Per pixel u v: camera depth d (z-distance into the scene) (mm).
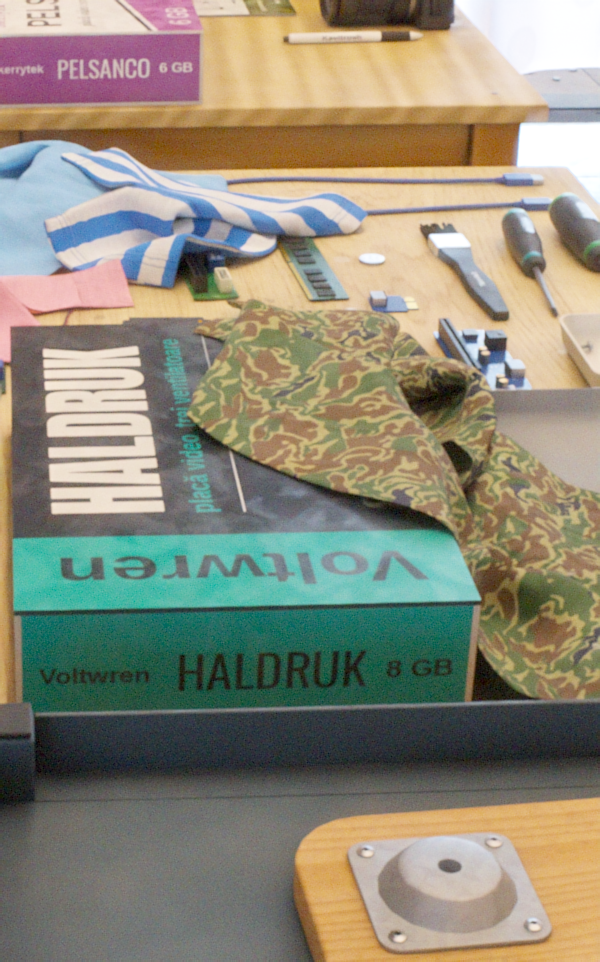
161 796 814
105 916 745
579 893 722
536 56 3982
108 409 1109
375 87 1821
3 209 1544
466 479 1118
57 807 809
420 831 759
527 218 1531
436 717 822
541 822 762
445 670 926
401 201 1648
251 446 1056
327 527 978
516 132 1792
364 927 708
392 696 932
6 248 1534
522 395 1246
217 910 747
